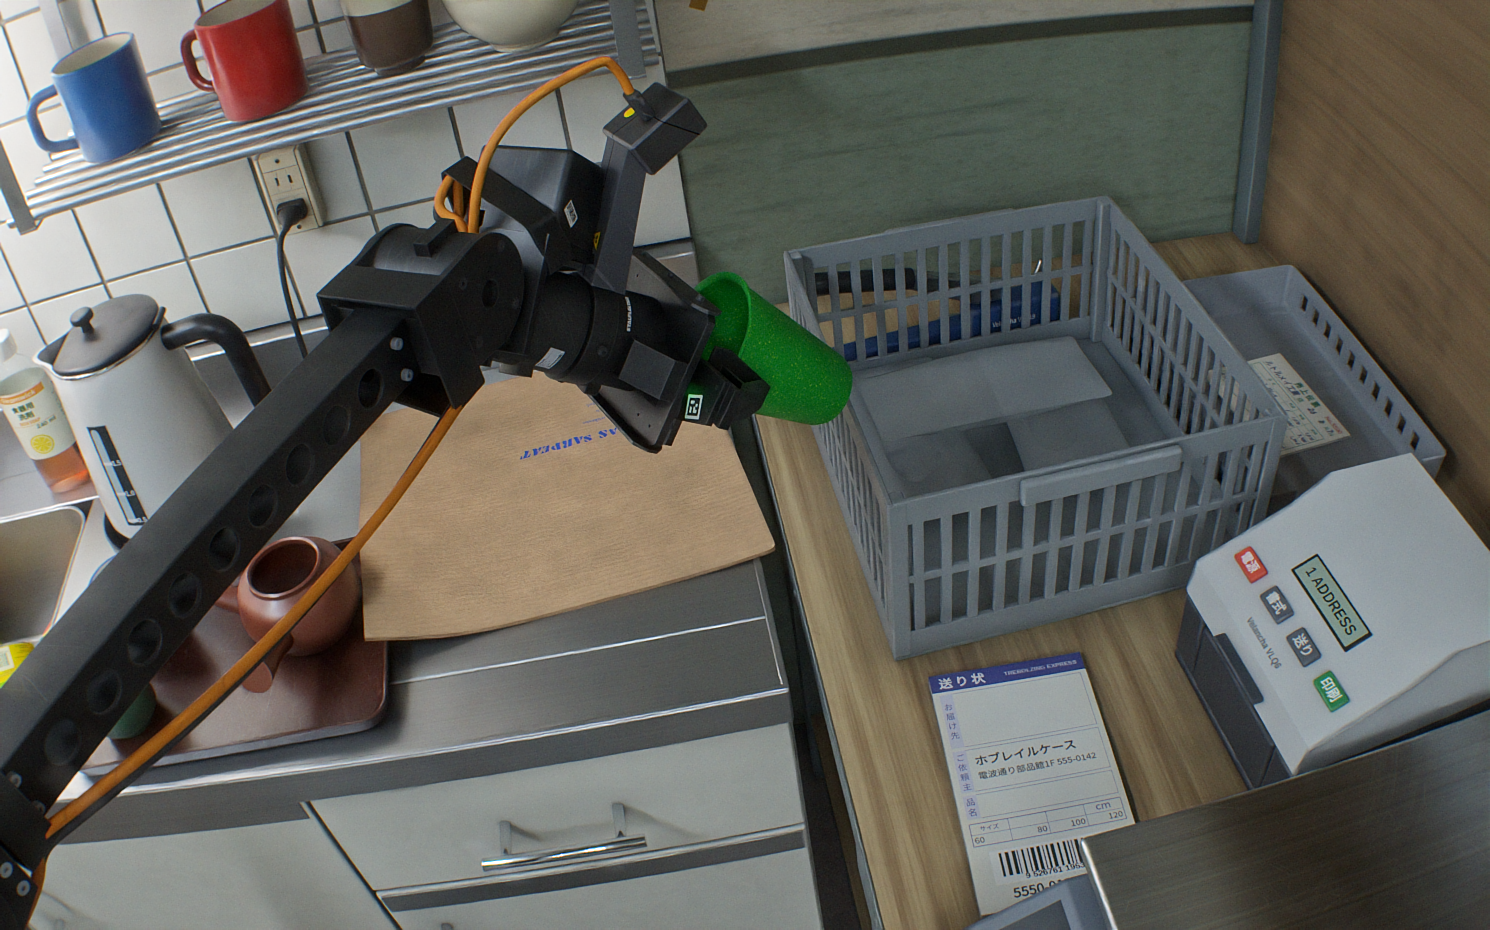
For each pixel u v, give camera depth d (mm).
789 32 1071
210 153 864
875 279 1062
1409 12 861
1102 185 1231
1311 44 1036
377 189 1095
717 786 975
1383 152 963
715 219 1190
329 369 520
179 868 956
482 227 636
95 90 831
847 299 1246
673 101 637
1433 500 744
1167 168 1228
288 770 866
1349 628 703
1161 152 1214
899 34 1088
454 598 977
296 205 1047
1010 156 1193
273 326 1172
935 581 945
